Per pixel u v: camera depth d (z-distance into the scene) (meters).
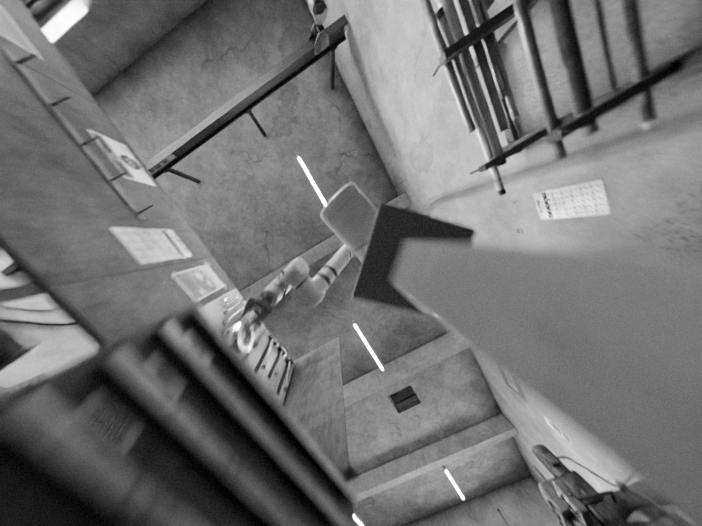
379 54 1.641
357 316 3.256
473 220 1.672
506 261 0.136
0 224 0.499
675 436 0.062
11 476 0.159
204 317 0.392
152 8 2.090
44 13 1.802
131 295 0.689
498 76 0.792
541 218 1.144
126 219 0.827
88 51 2.117
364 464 4.084
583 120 0.554
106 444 0.212
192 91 2.468
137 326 0.655
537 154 0.994
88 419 0.210
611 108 0.548
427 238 0.361
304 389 1.127
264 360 1.069
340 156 2.669
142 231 0.866
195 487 0.259
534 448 1.846
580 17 0.669
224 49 2.369
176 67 2.406
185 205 2.797
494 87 0.801
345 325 3.294
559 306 0.100
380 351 3.425
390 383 3.235
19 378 2.035
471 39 0.729
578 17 0.673
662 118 0.104
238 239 2.923
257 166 2.686
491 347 0.131
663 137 0.647
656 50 0.581
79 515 0.177
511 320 0.123
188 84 2.449
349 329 3.313
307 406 0.991
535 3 0.723
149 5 2.060
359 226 0.479
